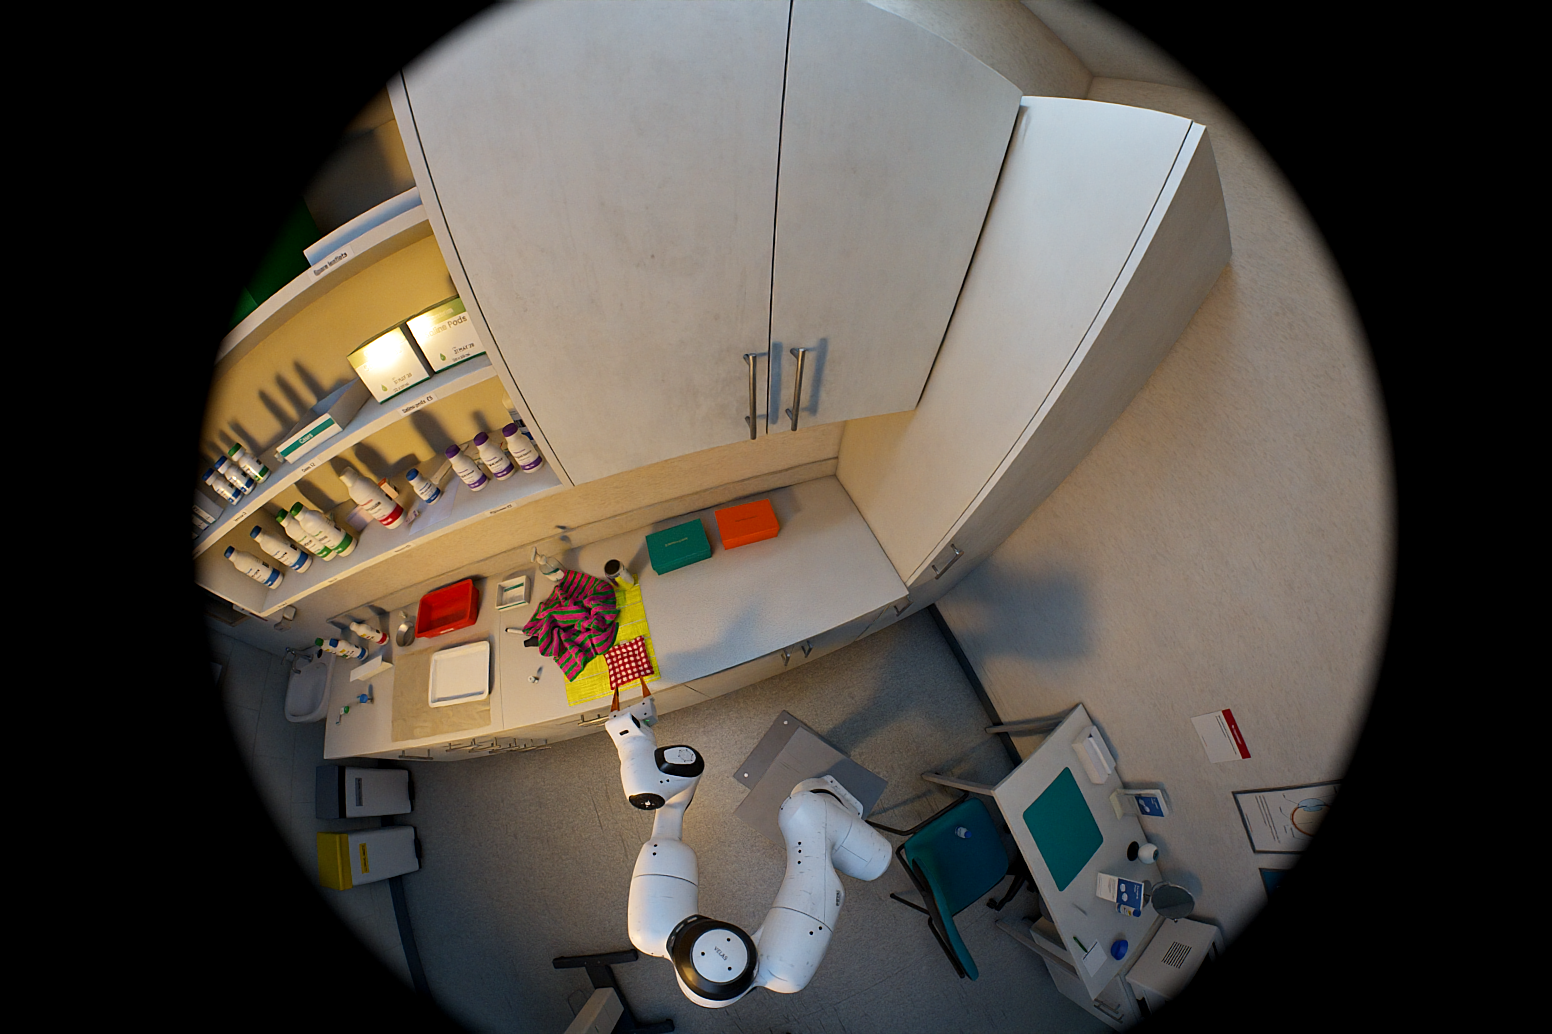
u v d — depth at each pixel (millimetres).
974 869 792
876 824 1100
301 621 462
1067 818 699
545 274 253
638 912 242
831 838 424
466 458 427
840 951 816
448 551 751
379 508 353
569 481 508
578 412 420
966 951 420
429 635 713
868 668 1731
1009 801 768
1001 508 792
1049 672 1139
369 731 473
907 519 953
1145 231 185
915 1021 518
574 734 1133
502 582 873
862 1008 597
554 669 780
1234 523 415
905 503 939
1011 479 636
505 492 482
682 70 133
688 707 1523
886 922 910
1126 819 648
